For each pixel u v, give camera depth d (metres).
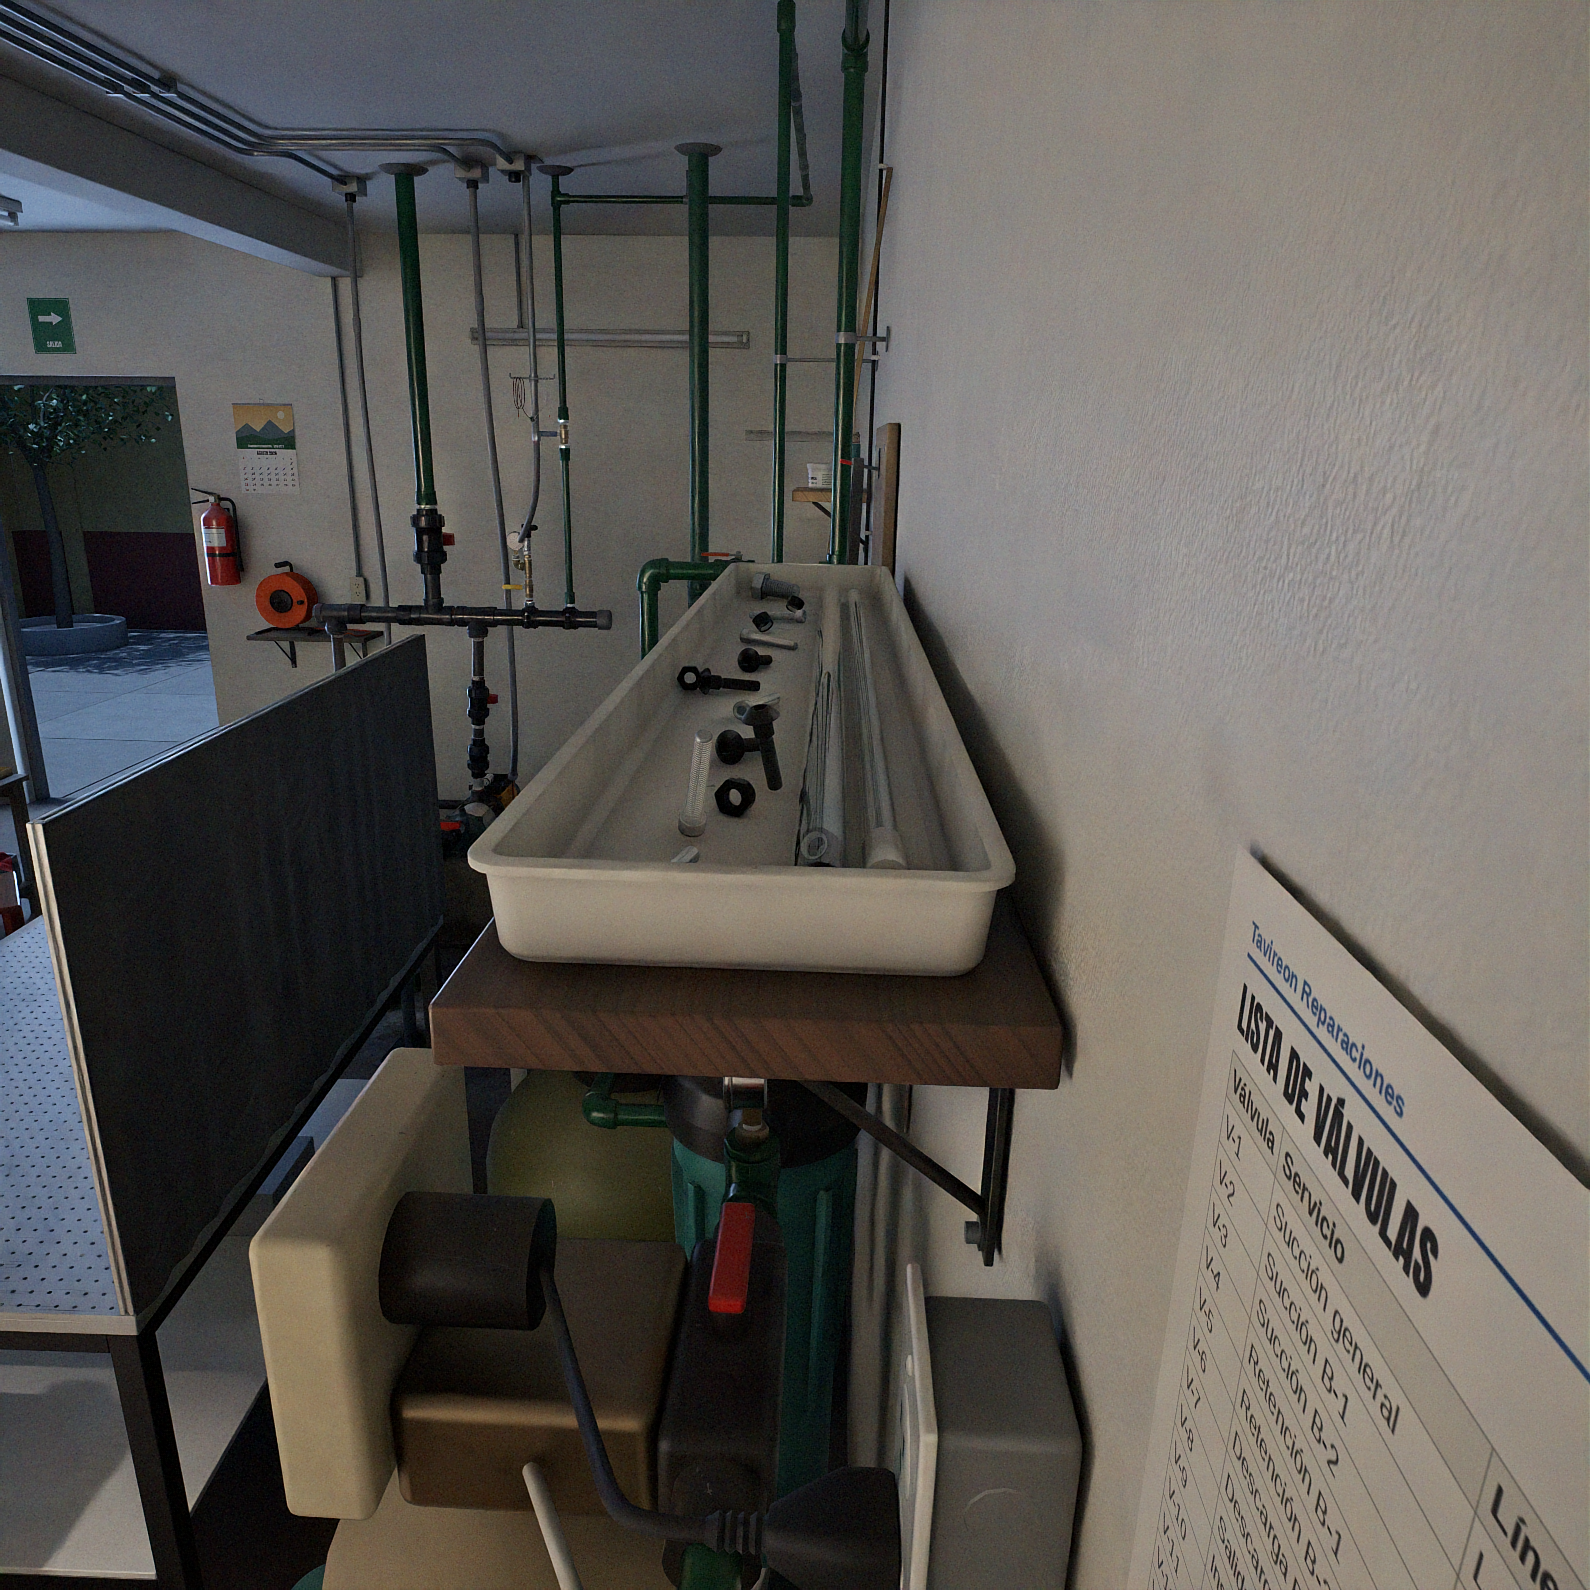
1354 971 0.162
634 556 5.332
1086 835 0.346
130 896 1.466
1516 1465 0.121
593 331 5.008
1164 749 0.268
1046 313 0.439
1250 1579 0.192
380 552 4.272
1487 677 0.137
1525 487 0.130
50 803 5.885
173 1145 1.578
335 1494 0.601
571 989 0.366
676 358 5.066
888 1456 1.088
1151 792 0.278
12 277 5.088
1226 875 0.224
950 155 0.860
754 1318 0.686
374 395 5.170
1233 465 0.227
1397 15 0.163
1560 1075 0.121
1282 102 0.206
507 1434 0.616
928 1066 0.352
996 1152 0.461
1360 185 0.174
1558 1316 0.115
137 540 10.986
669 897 0.367
